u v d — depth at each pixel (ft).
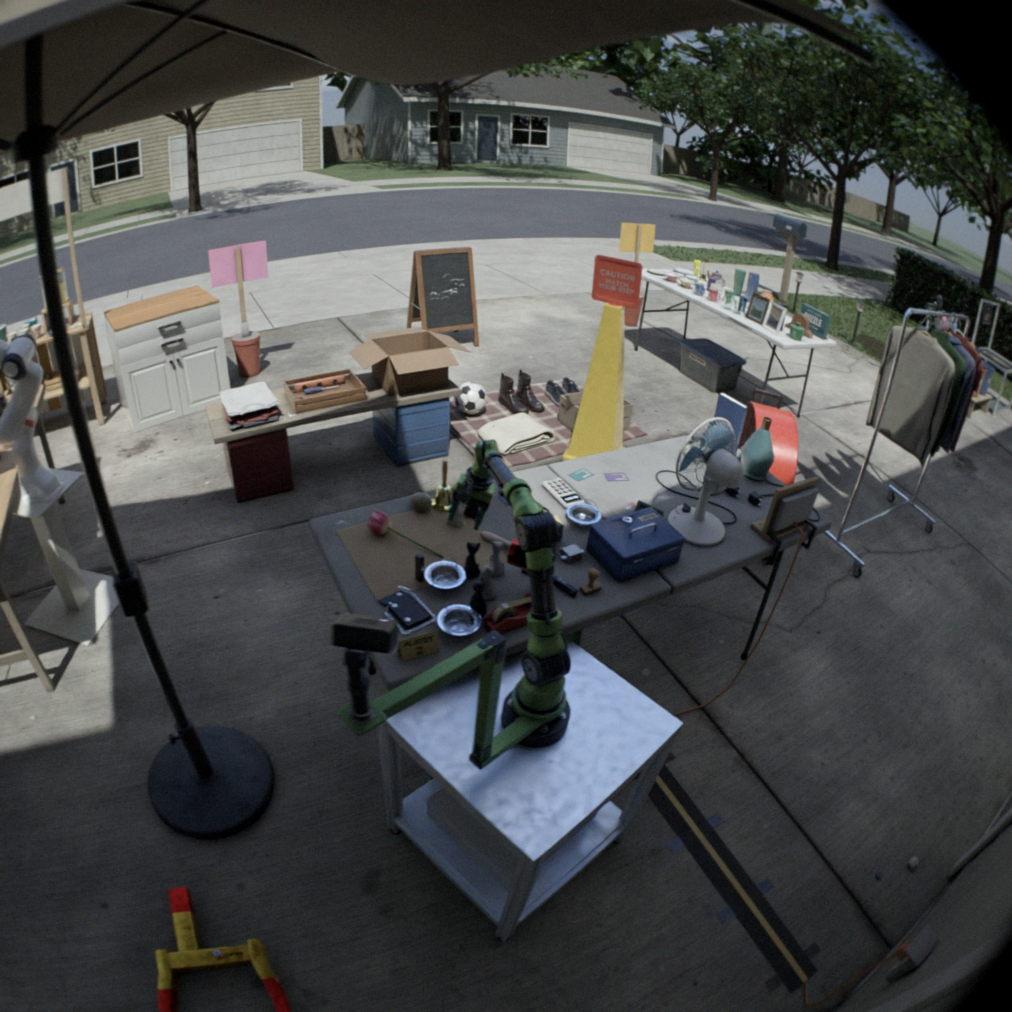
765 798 6.659
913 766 6.641
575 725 5.145
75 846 6.034
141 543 10.552
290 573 9.989
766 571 10.055
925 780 6.413
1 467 8.020
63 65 3.395
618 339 10.413
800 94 29.420
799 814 6.403
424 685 3.559
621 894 5.882
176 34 3.713
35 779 6.679
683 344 16.167
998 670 7.763
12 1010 4.139
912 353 8.392
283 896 5.889
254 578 9.883
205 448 13.123
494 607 5.898
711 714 7.767
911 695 7.651
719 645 8.747
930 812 5.990
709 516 6.916
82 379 13.772
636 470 7.822
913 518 11.455
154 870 5.961
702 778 6.994
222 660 8.527
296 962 5.285
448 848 5.940
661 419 14.371
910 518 11.450
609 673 5.587
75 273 11.788
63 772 6.833
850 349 20.712
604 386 10.943
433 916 5.775
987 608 9.043
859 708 7.595
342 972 5.231
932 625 8.808
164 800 6.519
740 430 7.929
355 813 6.764
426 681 3.583
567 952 5.389
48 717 7.491
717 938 5.302
